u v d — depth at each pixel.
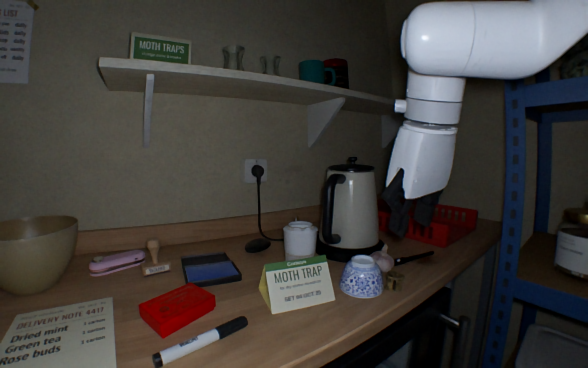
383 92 1.097
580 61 0.358
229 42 0.740
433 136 0.291
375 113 1.028
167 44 0.507
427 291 0.405
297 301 0.377
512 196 0.414
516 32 0.167
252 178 0.740
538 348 0.446
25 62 0.488
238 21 0.752
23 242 0.321
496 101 0.739
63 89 0.533
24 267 0.325
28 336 0.263
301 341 0.295
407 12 1.021
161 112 0.652
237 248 0.644
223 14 0.728
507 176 0.423
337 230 0.558
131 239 0.600
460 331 0.409
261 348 0.284
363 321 0.327
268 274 0.391
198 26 0.692
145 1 0.617
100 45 0.570
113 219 0.595
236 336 0.307
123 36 0.596
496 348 0.415
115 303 0.364
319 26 0.911
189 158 0.692
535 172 0.643
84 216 0.561
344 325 0.322
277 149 0.825
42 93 0.510
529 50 0.168
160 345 0.281
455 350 0.414
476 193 0.806
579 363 0.389
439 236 0.570
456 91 0.264
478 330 0.725
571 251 0.363
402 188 0.349
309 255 0.508
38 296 0.354
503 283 0.418
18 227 0.427
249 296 0.411
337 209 0.564
